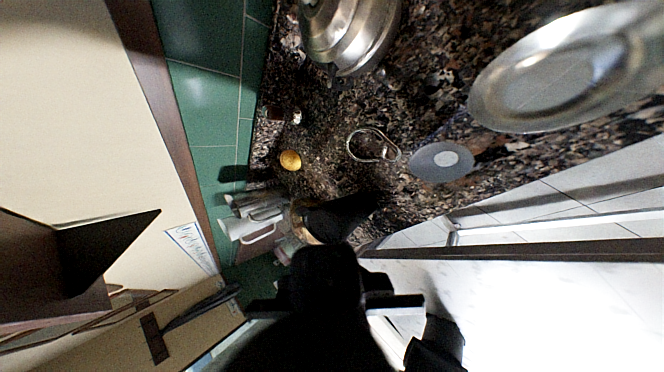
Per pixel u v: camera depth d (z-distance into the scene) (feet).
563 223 2.129
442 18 0.554
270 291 7.680
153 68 0.705
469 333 0.941
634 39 0.354
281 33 0.800
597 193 2.128
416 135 0.738
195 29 0.688
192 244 2.688
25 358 3.231
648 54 0.348
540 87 0.467
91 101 0.709
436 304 1.018
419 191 0.823
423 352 0.824
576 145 0.475
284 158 1.336
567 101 0.447
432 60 0.610
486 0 0.483
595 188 2.123
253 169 1.669
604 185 2.072
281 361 0.180
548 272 0.619
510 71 0.484
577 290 0.586
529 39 0.417
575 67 0.422
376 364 0.173
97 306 1.111
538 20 0.441
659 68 0.337
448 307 0.968
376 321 2.460
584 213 2.257
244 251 5.020
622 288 0.518
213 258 4.266
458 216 3.307
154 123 0.908
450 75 0.593
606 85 0.399
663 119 0.384
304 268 0.342
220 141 1.244
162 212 1.604
